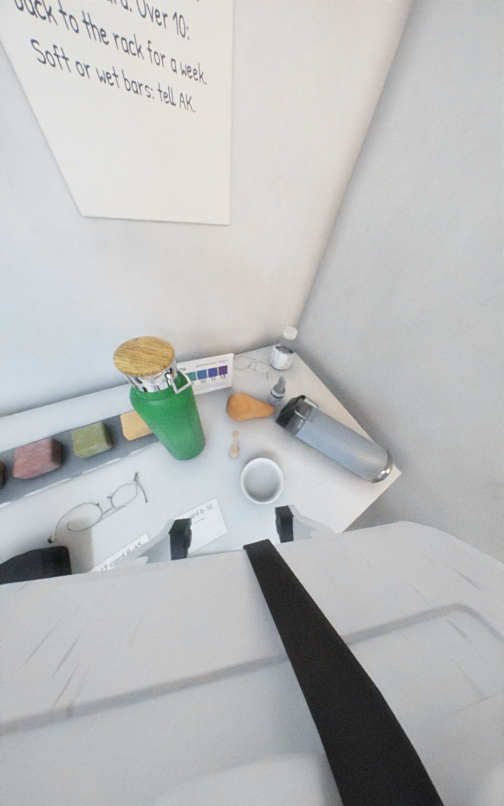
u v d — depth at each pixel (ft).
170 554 0.334
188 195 0.852
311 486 1.251
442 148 0.819
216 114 0.716
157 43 0.557
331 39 0.719
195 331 1.460
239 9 0.585
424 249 0.988
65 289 0.888
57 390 1.241
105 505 0.990
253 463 1.203
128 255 0.914
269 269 1.373
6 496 0.908
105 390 1.381
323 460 1.376
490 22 0.632
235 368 1.750
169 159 0.743
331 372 1.875
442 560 0.221
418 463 1.420
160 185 0.785
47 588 0.203
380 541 0.259
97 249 0.842
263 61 0.682
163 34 0.551
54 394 1.251
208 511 1.058
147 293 1.086
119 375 1.405
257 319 1.700
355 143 1.031
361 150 1.063
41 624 0.168
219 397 1.531
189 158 0.768
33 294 0.843
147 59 0.568
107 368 1.311
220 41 0.605
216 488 1.141
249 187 0.950
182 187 0.822
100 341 1.152
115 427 1.208
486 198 0.769
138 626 0.166
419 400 1.268
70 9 0.469
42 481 0.971
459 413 1.101
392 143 0.947
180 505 1.055
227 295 1.364
